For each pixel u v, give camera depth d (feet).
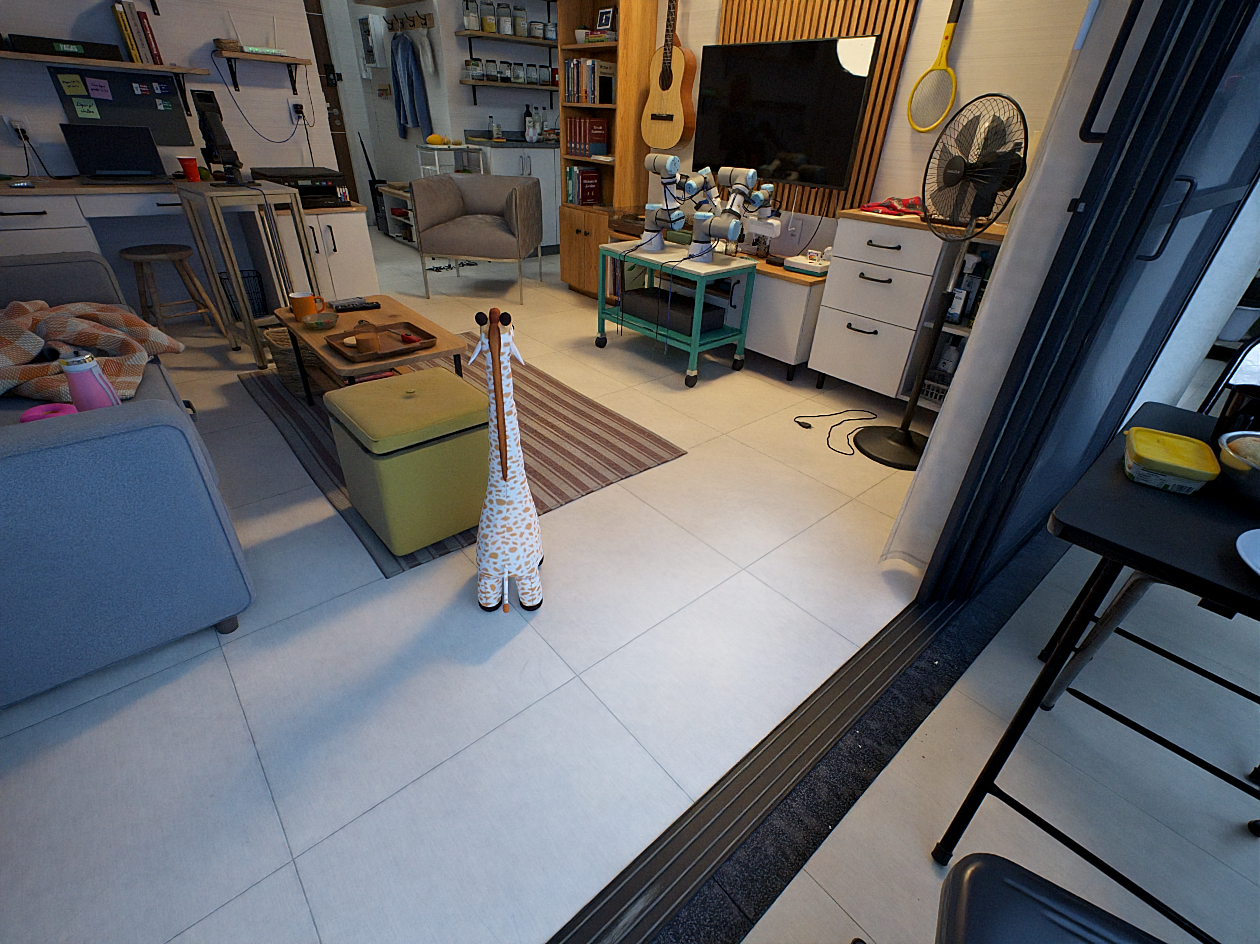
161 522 3.940
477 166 15.748
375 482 5.106
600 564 5.656
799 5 8.874
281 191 8.631
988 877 2.092
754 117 9.390
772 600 5.328
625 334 11.626
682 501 6.643
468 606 5.111
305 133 11.097
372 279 11.682
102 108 9.303
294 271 10.752
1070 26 6.763
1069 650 3.414
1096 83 3.745
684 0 10.354
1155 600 5.558
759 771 3.911
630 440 7.789
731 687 4.495
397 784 3.761
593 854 3.453
